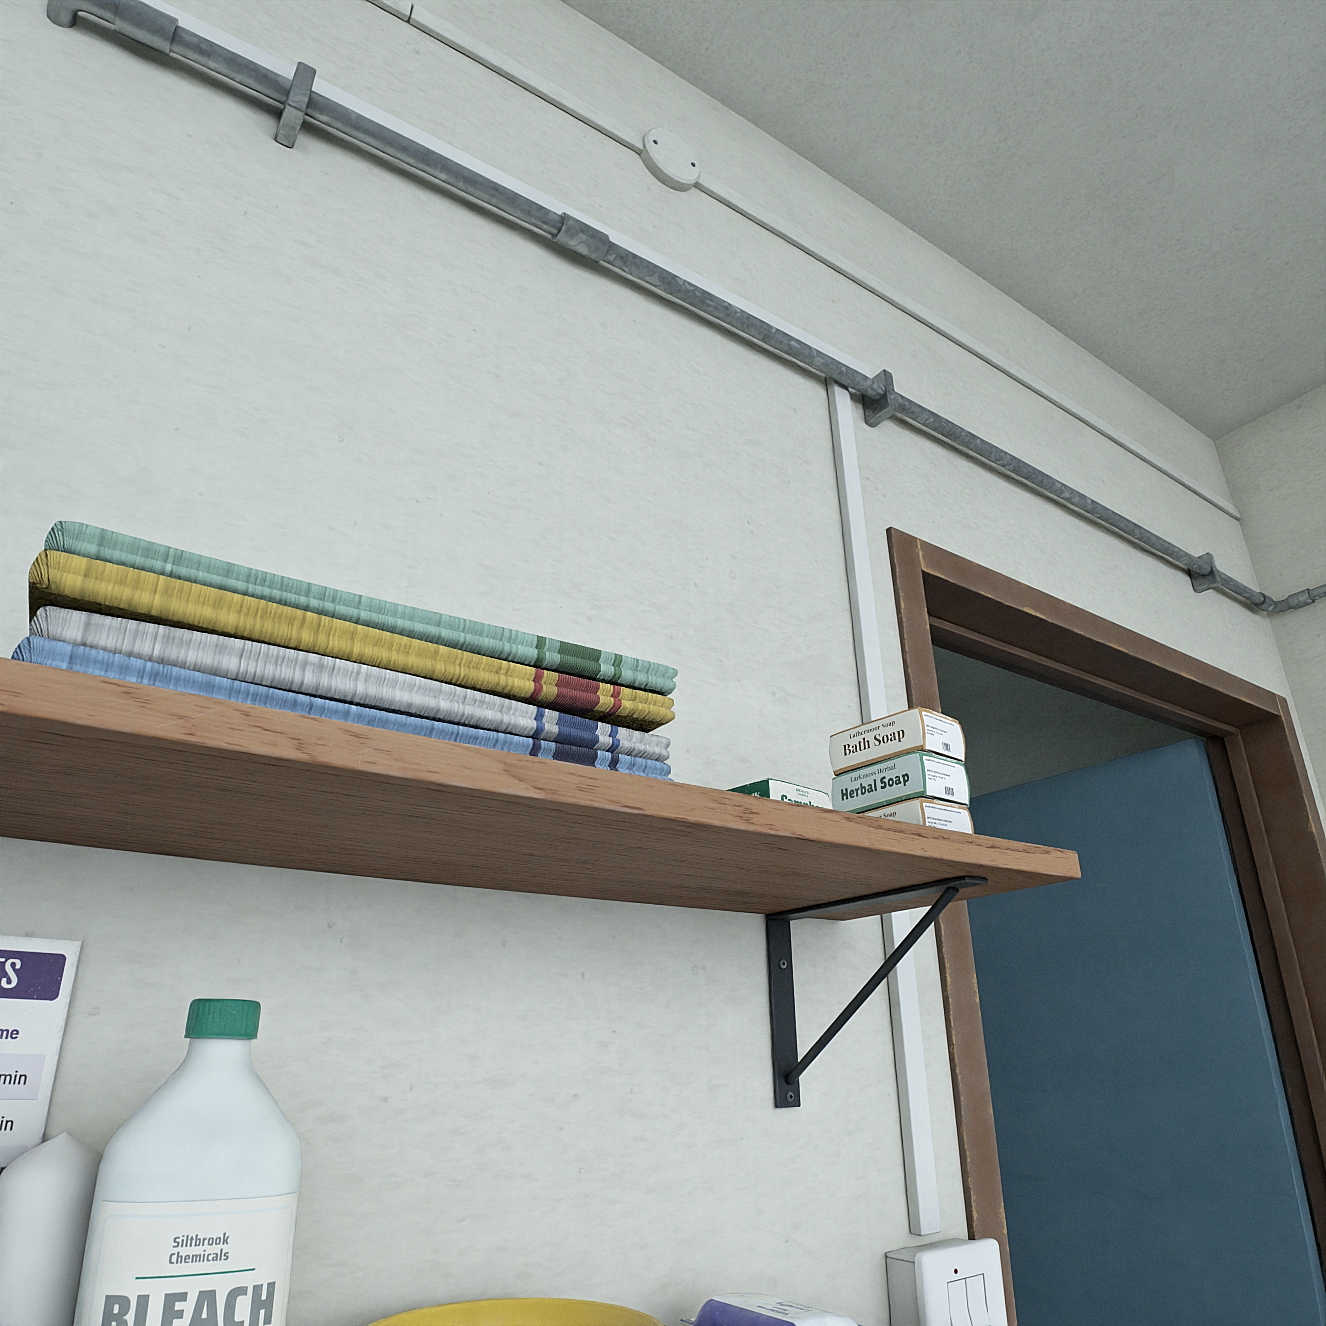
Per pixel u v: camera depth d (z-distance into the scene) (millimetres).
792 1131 709
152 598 359
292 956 549
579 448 829
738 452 956
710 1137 667
